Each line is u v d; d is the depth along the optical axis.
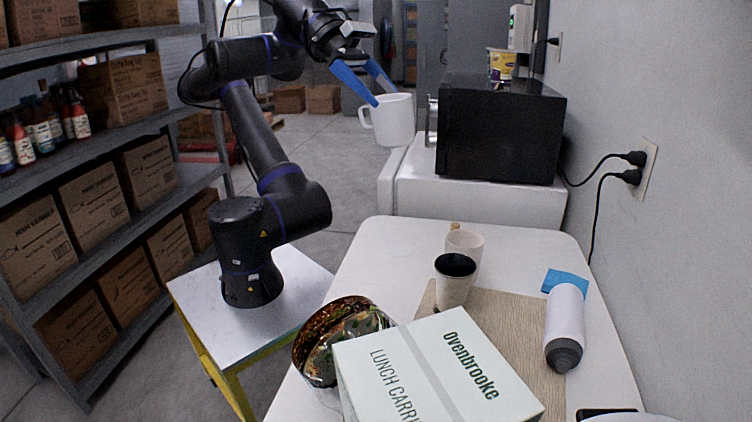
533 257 0.874
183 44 4.625
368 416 0.278
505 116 0.935
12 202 0.977
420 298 0.753
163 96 1.566
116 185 1.363
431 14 2.998
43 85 1.019
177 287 1.075
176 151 2.166
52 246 1.045
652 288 0.539
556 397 0.515
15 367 1.246
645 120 0.595
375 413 0.281
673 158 0.499
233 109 1.151
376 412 0.281
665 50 0.503
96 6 1.453
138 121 1.423
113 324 1.438
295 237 1.045
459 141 0.996
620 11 0.668
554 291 0.661
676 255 0.476
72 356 1.122
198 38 4.921
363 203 2.847
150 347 1.503
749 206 0.316
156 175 1.622
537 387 0.537
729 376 0.309
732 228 0.347
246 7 6.085
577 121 1.009
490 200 1.051
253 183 3.250
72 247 1.137
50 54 0.894
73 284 1.109
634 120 0.642
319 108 5.724
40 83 1.006
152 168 1.588
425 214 1.117
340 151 4.012
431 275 0.822
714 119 0.385
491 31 1.960
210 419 1.207
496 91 0.910
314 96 5.649
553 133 0.927
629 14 0.626
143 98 1.437
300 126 5.097
